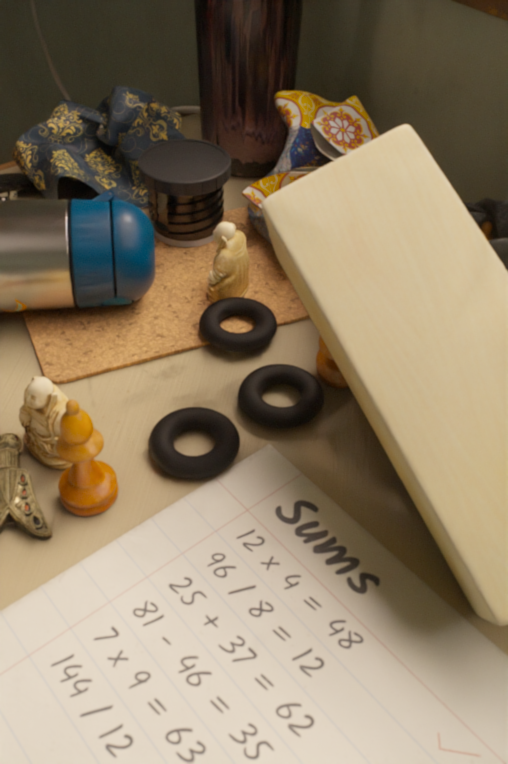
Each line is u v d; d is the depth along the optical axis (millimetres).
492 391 308
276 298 513
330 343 364
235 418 435
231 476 403
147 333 483
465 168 567
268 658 330
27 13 1102
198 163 531
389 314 323
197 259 544
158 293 514
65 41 1037
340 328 324
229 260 484
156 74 876
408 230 330
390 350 319
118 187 613
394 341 320
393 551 372
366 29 589
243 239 494
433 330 318
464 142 557
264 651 332
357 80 620
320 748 303
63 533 375
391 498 396
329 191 340
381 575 361
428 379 314
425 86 565
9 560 363
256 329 471
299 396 449
